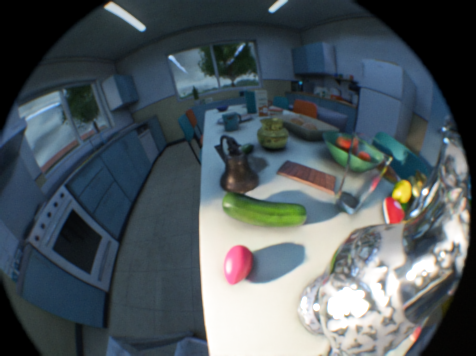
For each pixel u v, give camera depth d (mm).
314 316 113
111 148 1138
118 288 843
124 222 1357
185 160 2231
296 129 487
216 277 192
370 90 588
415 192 136
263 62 1840
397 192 178
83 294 484
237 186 300
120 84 1280
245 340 122
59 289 285
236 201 219
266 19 824
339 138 318
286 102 1163
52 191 591
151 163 2229
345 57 750
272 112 694
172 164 2232
